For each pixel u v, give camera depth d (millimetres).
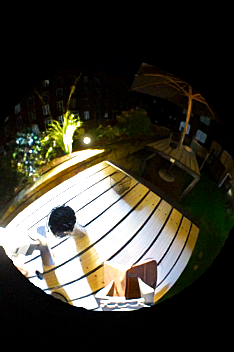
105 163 619
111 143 1199
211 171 2321
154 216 332
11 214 374
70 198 396
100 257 219
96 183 479
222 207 839
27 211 304
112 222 320
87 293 93
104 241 264
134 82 573
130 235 280
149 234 278
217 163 1670
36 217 293
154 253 218
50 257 173
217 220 684
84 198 400
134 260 209
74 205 369
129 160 1603
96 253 229
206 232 650
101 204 379
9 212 336
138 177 511
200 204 1098
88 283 133
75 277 143
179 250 199
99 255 224
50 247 211
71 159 865
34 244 125
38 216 300
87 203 382
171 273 130
